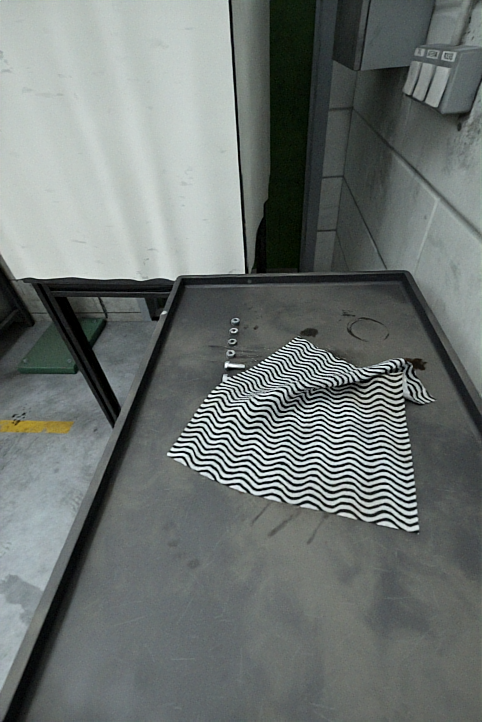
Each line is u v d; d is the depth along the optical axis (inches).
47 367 75.31
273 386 19.77
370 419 17.74
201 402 19.45
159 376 21.22
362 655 11.23
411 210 30.81
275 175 68.76
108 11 20.75
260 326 24.23
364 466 15.82
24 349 83.90
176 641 11.79
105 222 29.93
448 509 14.33
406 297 25.55
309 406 18.62
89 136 25.43
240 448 16.99
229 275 28.08
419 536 13.66
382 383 18.23
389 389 18.02
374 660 11.13
